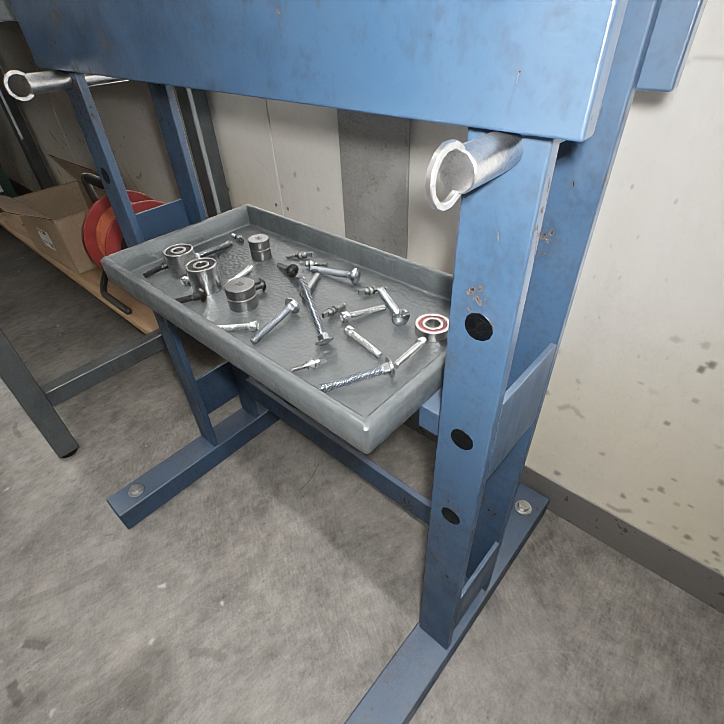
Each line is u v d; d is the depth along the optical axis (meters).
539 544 0.840
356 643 0.725
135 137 1.289
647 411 0.653
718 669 0.678
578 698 0.658
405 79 0.248
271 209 1.023
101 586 0.814
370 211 0.813
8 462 1.046
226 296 0.562
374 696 0.629
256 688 0.684
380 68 0.255
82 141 1.563
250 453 1.037
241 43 0.317
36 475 1.014
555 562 0.813
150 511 0.920
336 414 0.385
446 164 0.221
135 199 1.234
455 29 0.218
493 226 0.274
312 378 0.463
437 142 0.666
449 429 0.402
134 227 0.678
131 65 0.426
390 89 0.257
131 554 0.859
